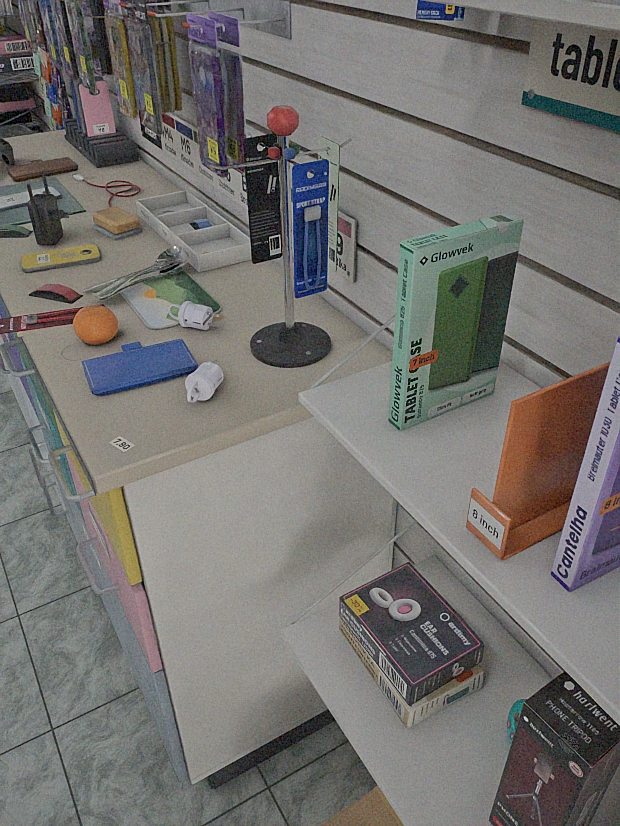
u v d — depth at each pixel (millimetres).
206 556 998
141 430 889
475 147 766
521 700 854
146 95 1216
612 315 674
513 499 580
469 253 644
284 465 983
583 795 650
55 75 2058
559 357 752
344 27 900
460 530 613
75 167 1719
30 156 1830
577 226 678
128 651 1404
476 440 713
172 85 1332
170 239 1342
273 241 1014
